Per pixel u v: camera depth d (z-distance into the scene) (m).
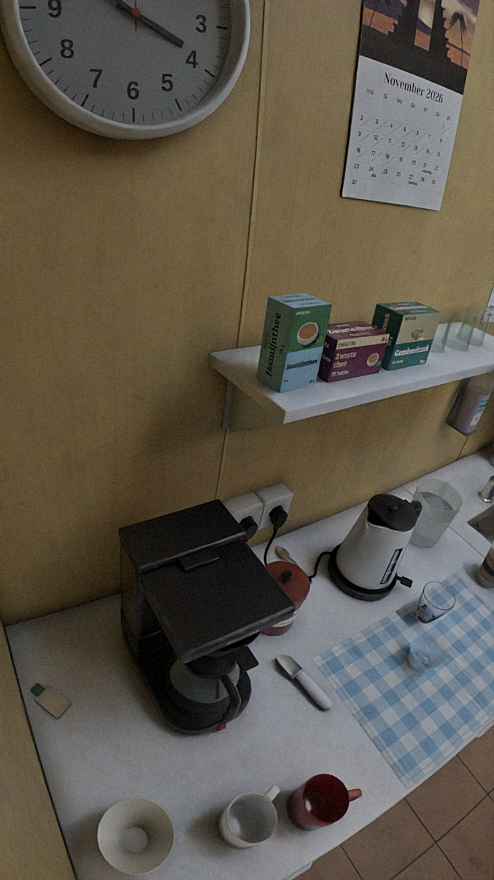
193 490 0.886
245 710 0.755
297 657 0.839
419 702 0.722
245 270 0.640
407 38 0.475
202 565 0.658
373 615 0.904
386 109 0.541
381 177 0.614
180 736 0.721
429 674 0.768
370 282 0.744
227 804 0.616
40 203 0.486
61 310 0.578
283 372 0.574
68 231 0.519
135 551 0.664
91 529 0.842
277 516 0.944
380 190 0.628
